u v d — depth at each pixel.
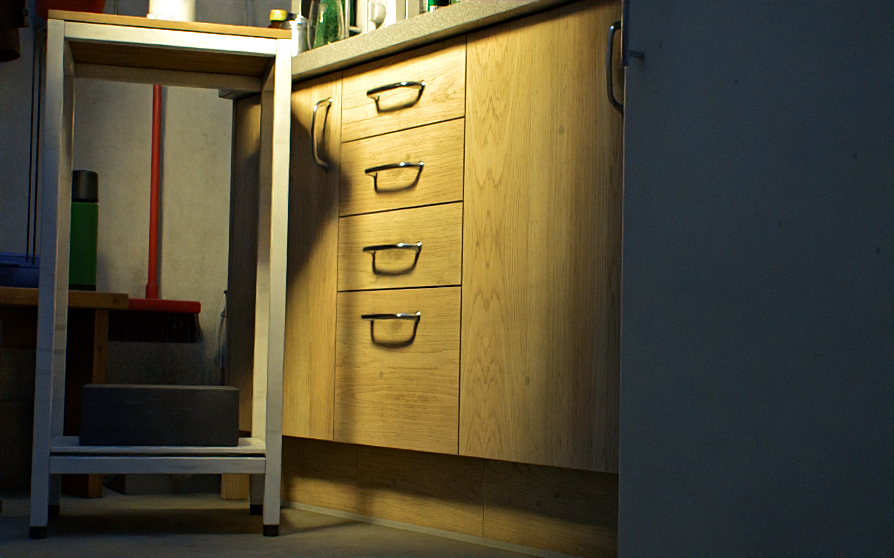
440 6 2.830
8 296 3.072
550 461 2.305
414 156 2.667
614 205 2.209
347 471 2.923
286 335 3.031
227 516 2.897
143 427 2.594
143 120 3.645
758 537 1.810
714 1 1.916
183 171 3.716
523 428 2.365
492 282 2.453
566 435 2.276
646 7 2.022
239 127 3.253
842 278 1.722
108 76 2.903
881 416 1.668
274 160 2.615
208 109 3.769
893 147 1.672
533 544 2.428
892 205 1.669
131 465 2.529
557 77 2.337
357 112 2.839
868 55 1.708
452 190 2.562
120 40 2.558
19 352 3.417
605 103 2.238
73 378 3.308
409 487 2.738
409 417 2.639
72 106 2.882
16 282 3.146
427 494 2.688
